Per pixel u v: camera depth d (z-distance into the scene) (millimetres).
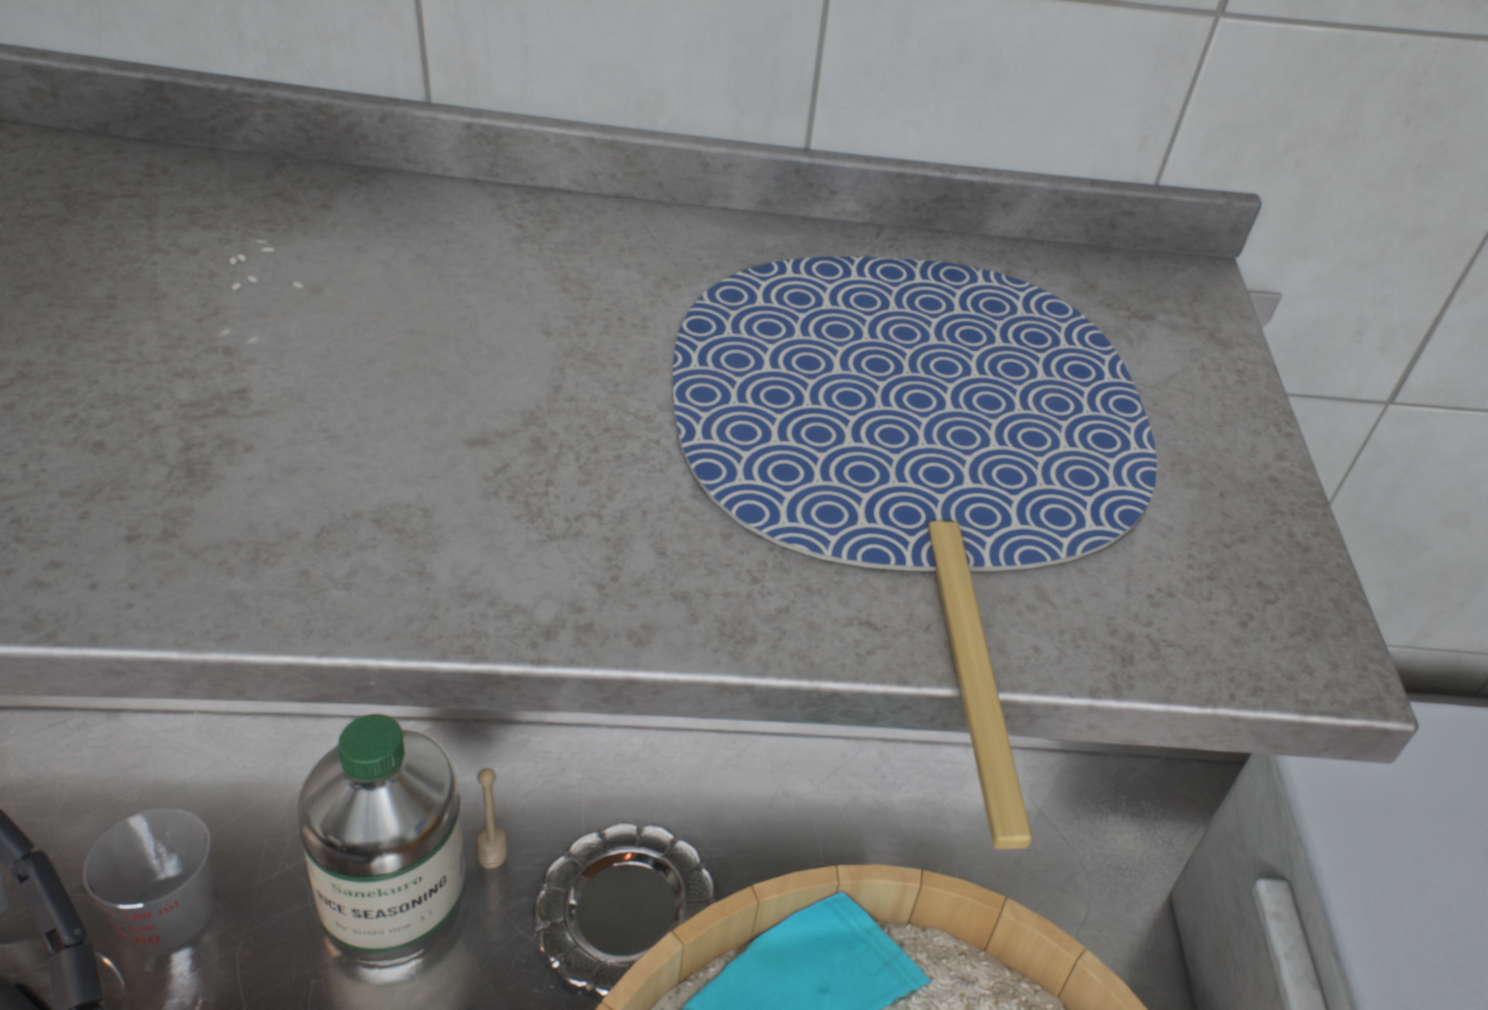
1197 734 585
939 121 763
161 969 949
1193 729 583
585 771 1090
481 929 992
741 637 565
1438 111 772
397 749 860
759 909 929
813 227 781
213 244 694
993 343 724
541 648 548
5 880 979
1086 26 727
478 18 715
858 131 765
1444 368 905
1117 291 779
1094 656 585
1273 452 698
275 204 723
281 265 690
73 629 527
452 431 626
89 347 632
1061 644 587
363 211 730
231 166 740
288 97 727
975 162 782
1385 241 832
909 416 672
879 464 645
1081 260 796
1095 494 651
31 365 619
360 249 708
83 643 524
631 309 706
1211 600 619
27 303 646
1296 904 876
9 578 540
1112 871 1095
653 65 735
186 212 708
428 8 711
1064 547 623
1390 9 729
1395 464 967
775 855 1062
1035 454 666
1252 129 775
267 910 984
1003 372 708
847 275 749
